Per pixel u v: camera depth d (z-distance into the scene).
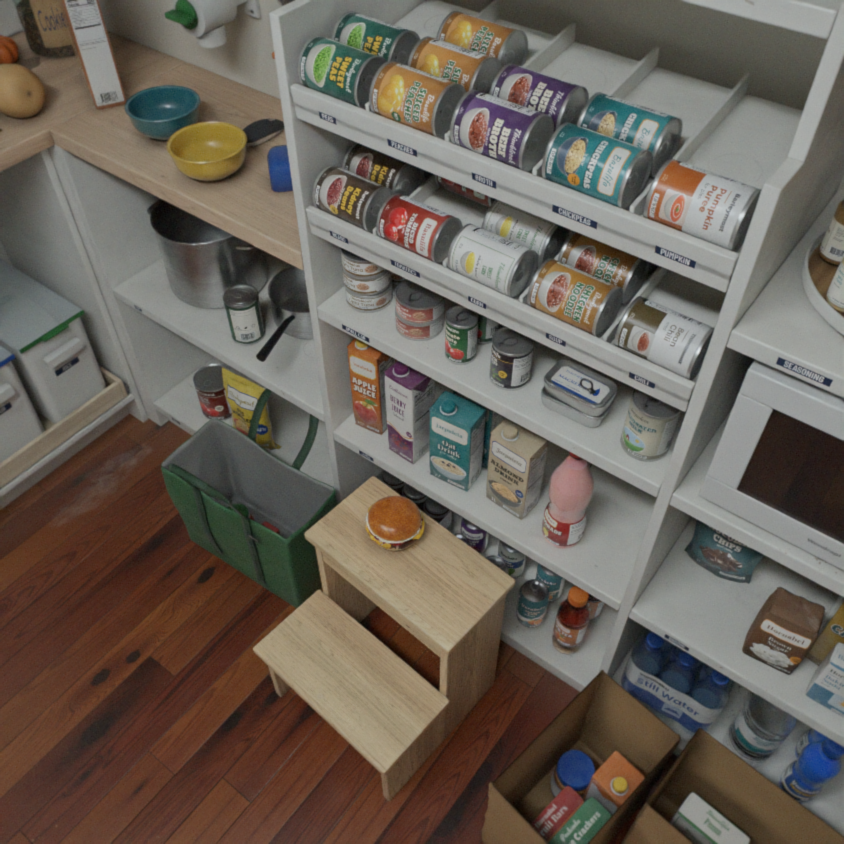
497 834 1.535
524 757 1.481
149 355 2.215
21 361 2.026
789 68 1.133
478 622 1.493
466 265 1.210
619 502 1.634
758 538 1.173
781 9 0.803
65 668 1.892
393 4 1.305
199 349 2.366
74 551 2.101
